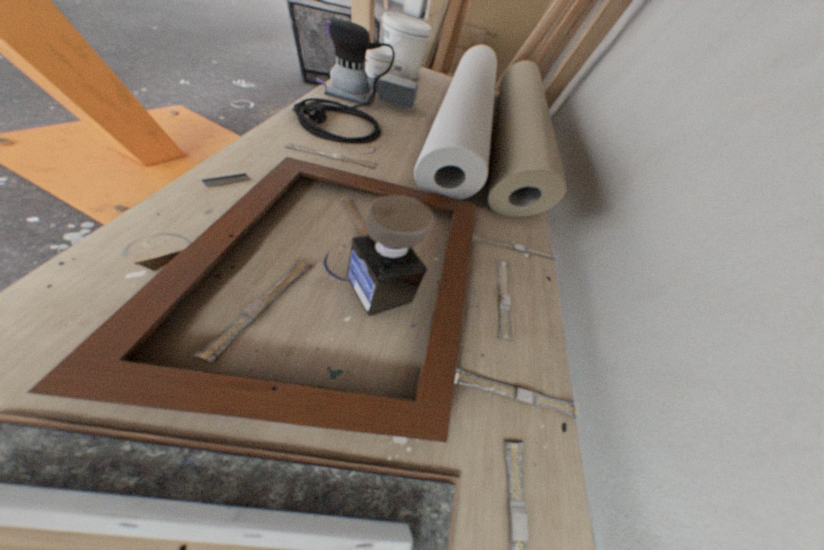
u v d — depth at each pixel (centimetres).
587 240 46.3
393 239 13.2
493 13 110.1
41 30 34.5
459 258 31.7
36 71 36.8
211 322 23.2
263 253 28.5
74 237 44.4
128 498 15.5
